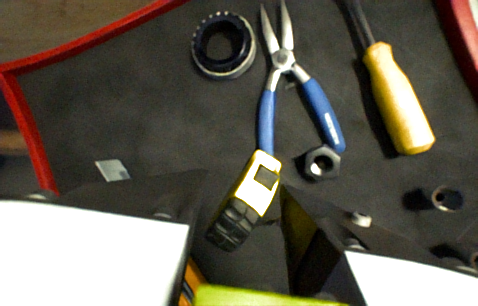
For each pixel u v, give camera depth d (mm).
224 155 275
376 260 58
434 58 243
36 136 313
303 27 264
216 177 276
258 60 271
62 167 309
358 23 255
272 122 256
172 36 289
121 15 430
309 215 84
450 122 239
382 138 248
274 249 263
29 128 309
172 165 285
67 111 310
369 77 252
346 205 252
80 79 308
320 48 261
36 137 312
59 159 310
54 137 312
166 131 287
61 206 56
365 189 250
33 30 418
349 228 79
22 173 1460
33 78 318
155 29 293
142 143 292
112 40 302
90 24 428
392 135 231
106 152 300
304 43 264
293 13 266
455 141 238
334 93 257
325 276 65
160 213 62
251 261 267
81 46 301
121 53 300
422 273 58
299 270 85
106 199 64
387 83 225
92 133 304
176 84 287
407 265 59
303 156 261
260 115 257
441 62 242
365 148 251
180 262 51
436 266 65
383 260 59
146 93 293
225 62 256
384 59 228
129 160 294
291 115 264
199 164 280
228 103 276
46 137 314
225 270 272
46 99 315
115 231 50
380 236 78
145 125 292
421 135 217
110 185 74
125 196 68
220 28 272
